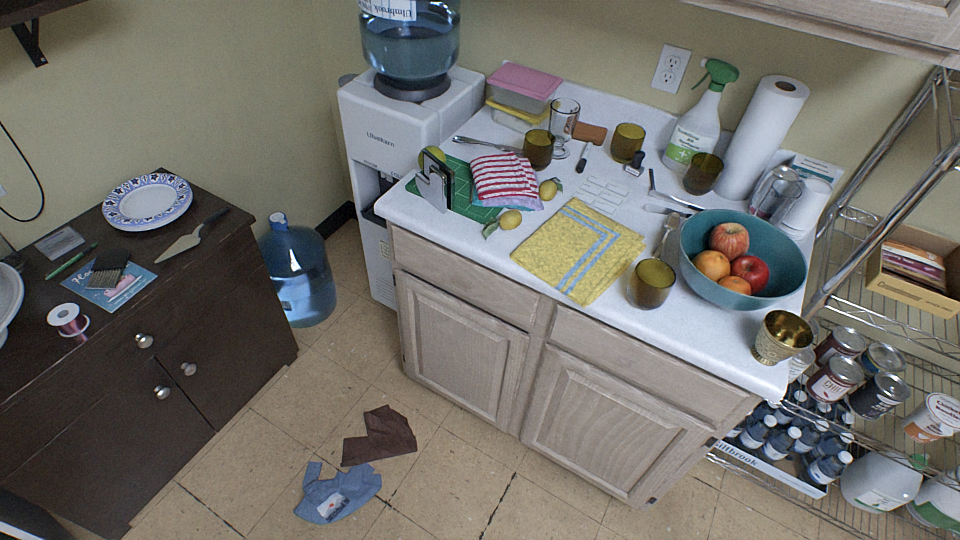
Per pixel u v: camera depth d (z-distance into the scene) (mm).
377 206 1180
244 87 1634
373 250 1851
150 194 1380
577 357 1177
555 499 1625
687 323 984
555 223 1135
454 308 1288
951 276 1051
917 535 1595
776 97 1043
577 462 1490
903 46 759
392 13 1187
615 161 1329
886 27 740
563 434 1424
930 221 1163
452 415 1803
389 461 1684
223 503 1575
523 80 1322
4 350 1064
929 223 1167
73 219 1332
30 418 1066
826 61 1074
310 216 2202
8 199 1191
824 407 1476
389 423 1767
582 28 1302
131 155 1404
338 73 1882
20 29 1076
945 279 1064
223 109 1600
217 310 1417
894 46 765
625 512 1607
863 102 1086
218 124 1607
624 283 1046
